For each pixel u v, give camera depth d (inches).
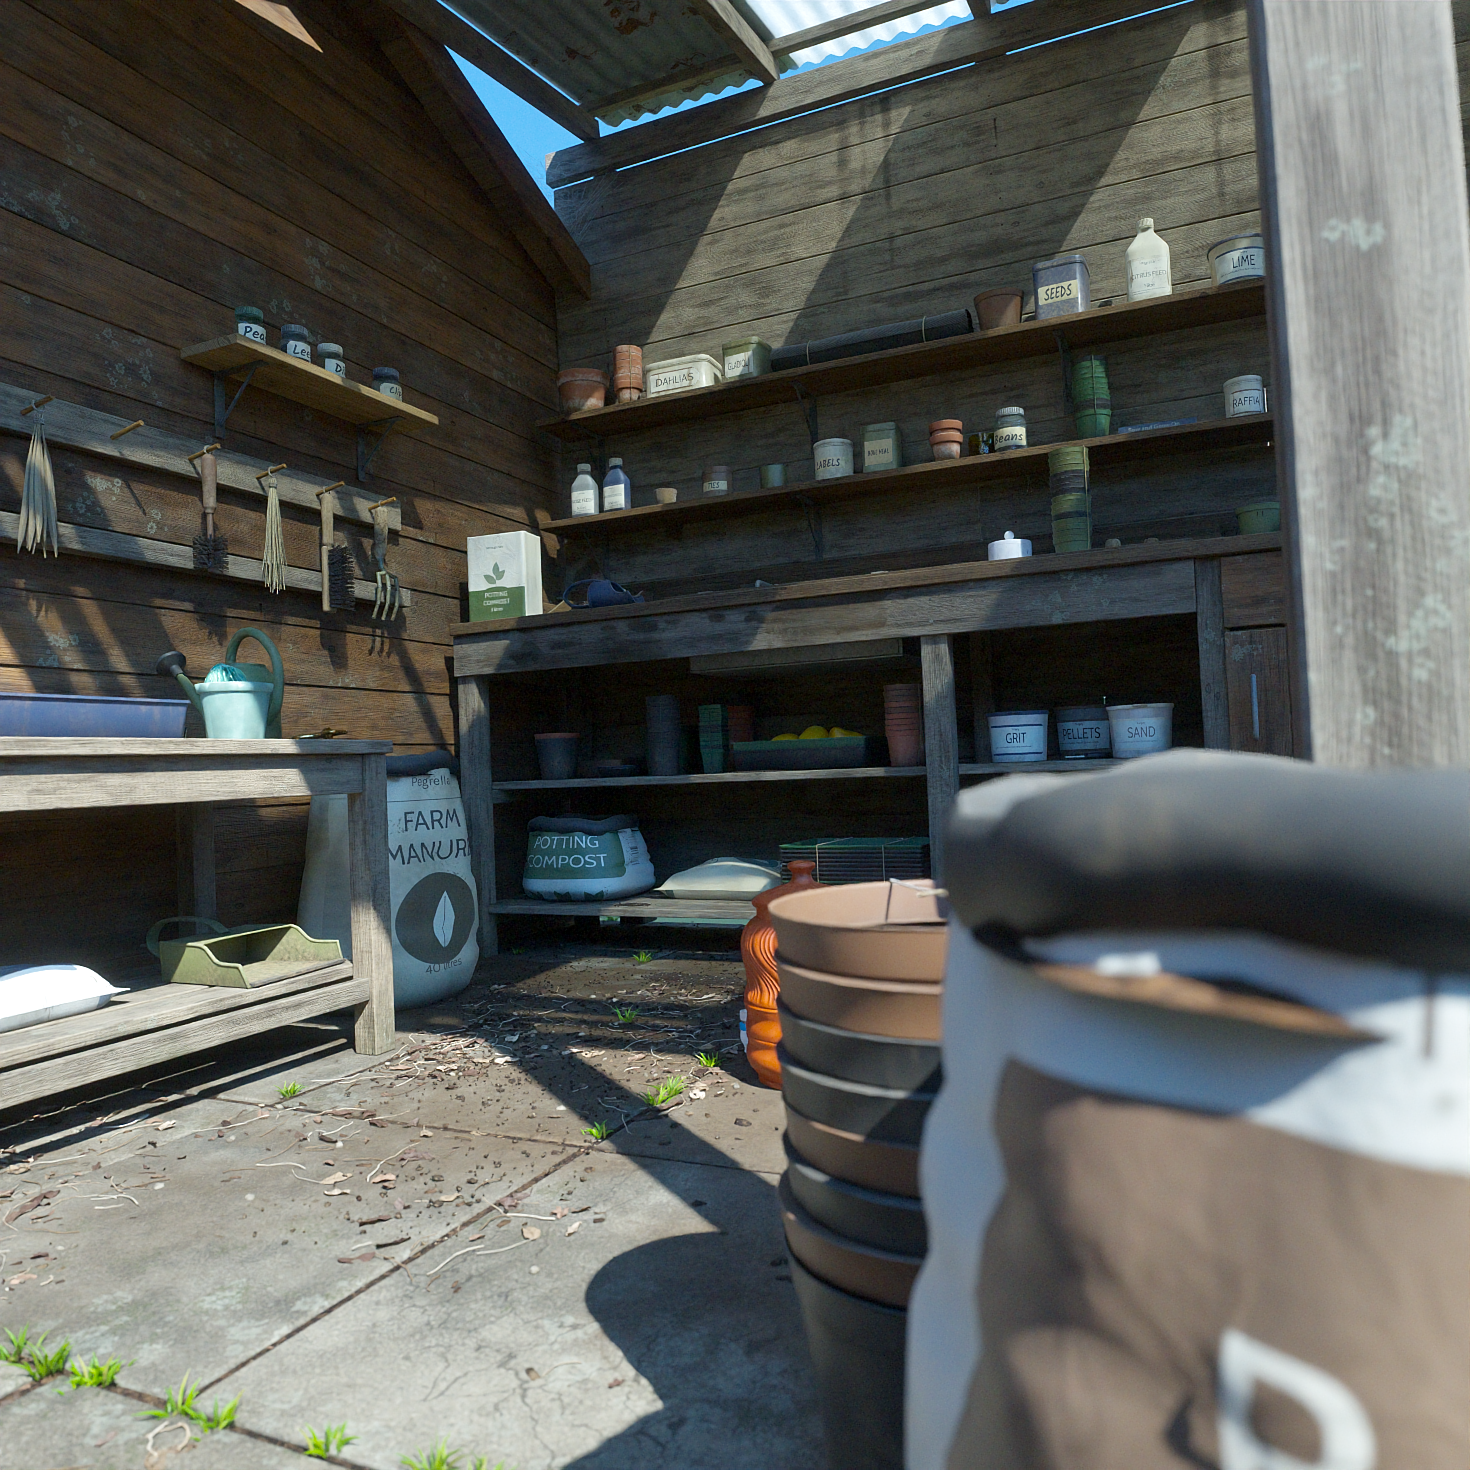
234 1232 45.51
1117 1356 9.70
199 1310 38.70
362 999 73.66
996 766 92.31
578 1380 33.45
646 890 117.80
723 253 128.41
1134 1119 9.75
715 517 126.78
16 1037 56.16
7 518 71.66
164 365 85.54
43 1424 31.85
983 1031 12.43
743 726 119.63
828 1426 25.04
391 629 108.14
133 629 81.97
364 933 74.61
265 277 95.47
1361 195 20.26
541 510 133.93
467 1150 54.85
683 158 130.82
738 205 127.67
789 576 123.05
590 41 121.04
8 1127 60.86
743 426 127.05
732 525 127.54
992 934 12.17
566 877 112.39
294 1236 44.94
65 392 77.80
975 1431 11.55
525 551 112.94
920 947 22.38
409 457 111.96
